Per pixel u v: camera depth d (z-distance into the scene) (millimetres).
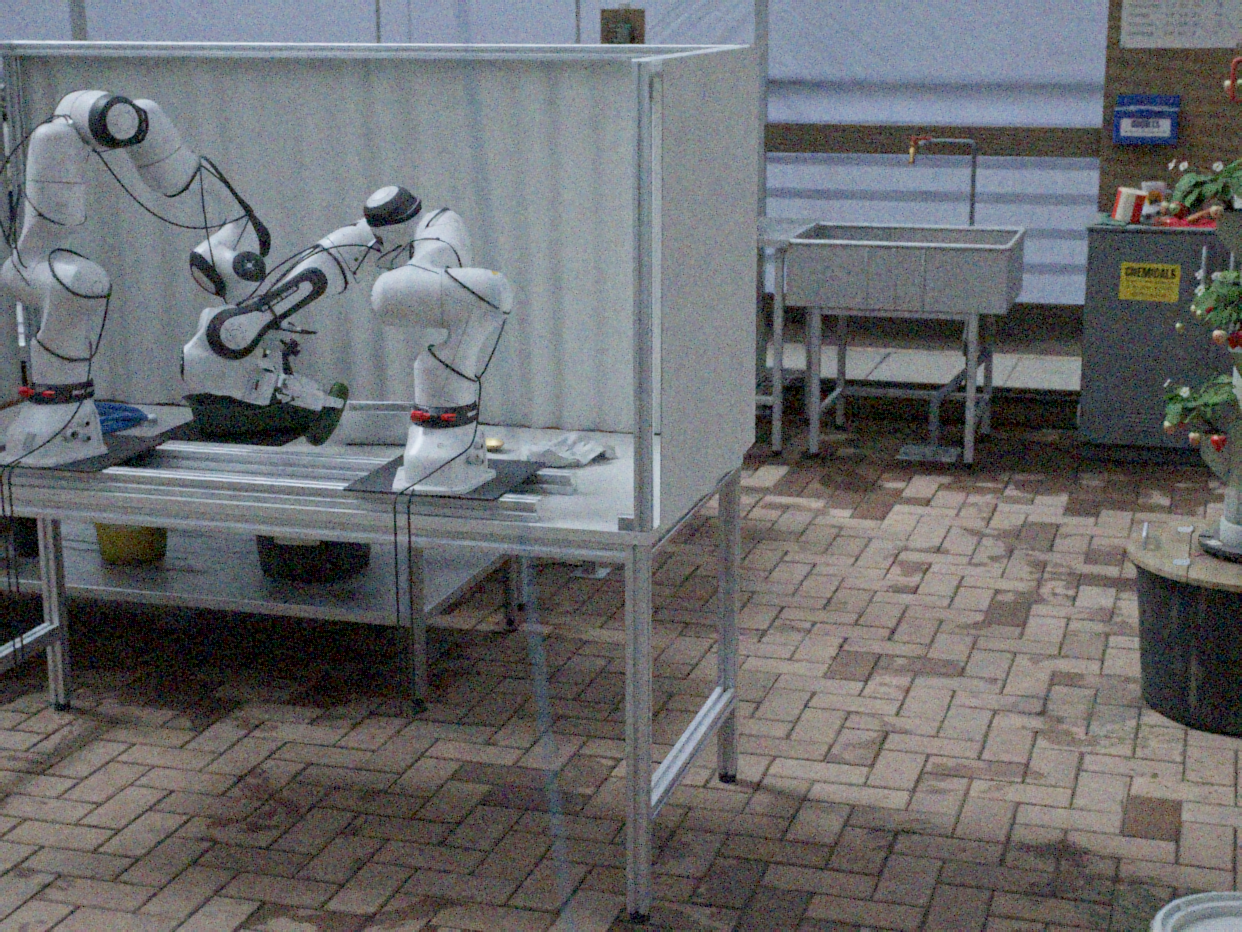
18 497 3902
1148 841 4086
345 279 3987
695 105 3605
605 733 4683
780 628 5433
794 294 7230
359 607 4839
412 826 4175
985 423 7647
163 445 4064
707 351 3759
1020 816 4214
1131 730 4687
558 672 5099
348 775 4446
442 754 4563
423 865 3993
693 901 3830
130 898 3859
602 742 4629
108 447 4016
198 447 4043
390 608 4830
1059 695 4920
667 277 3498
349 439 4227
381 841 4104
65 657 4839
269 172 4450
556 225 4281
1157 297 7072
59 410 3909
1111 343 7155
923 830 4141
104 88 4516
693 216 3650
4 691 4982
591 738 4655
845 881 3911
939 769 4460
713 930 3712
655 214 4223
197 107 4456
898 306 7130
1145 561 4691
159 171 4000
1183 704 4697
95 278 3846
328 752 4581
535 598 5713
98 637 5402
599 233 4260
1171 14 7282
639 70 3367
